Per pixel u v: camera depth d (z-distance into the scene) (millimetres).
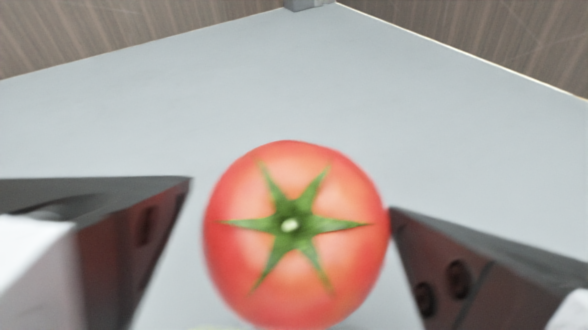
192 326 171
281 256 83
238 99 338
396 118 293
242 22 509
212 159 270
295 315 83
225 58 415
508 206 213
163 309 179
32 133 318
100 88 378
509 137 263
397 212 101
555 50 299
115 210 51
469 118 285
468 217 209
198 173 258
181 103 340
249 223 84
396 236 99
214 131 299
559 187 221
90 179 73
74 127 321
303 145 97
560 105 290
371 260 87
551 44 300
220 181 96
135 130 309
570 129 265
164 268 197
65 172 271
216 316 174
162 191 72
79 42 433
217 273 86
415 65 364
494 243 73
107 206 53
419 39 415
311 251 84
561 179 227
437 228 80
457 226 88
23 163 284
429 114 294
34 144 304
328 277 82
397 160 253
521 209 210
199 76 383
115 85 381
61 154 290
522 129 269
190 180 99
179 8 471
